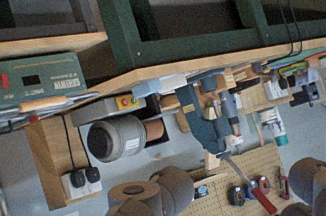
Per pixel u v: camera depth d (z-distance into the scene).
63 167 2.634
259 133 3.686
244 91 3.592
